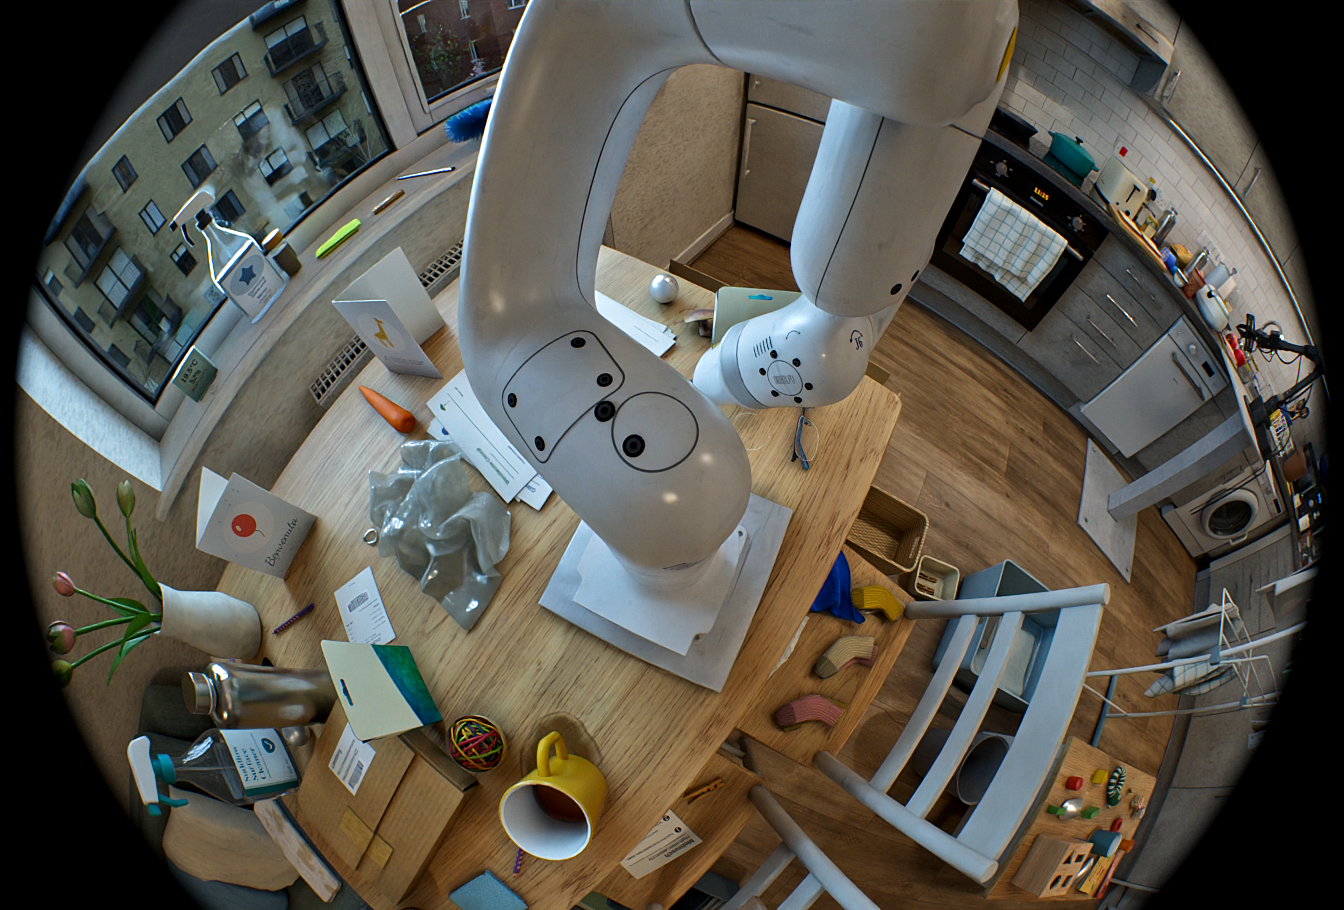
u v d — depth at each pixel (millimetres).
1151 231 602
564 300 179
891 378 1409
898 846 681
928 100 64
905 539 1094
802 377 262
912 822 269
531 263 160
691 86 979
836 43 61
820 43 64
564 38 94
